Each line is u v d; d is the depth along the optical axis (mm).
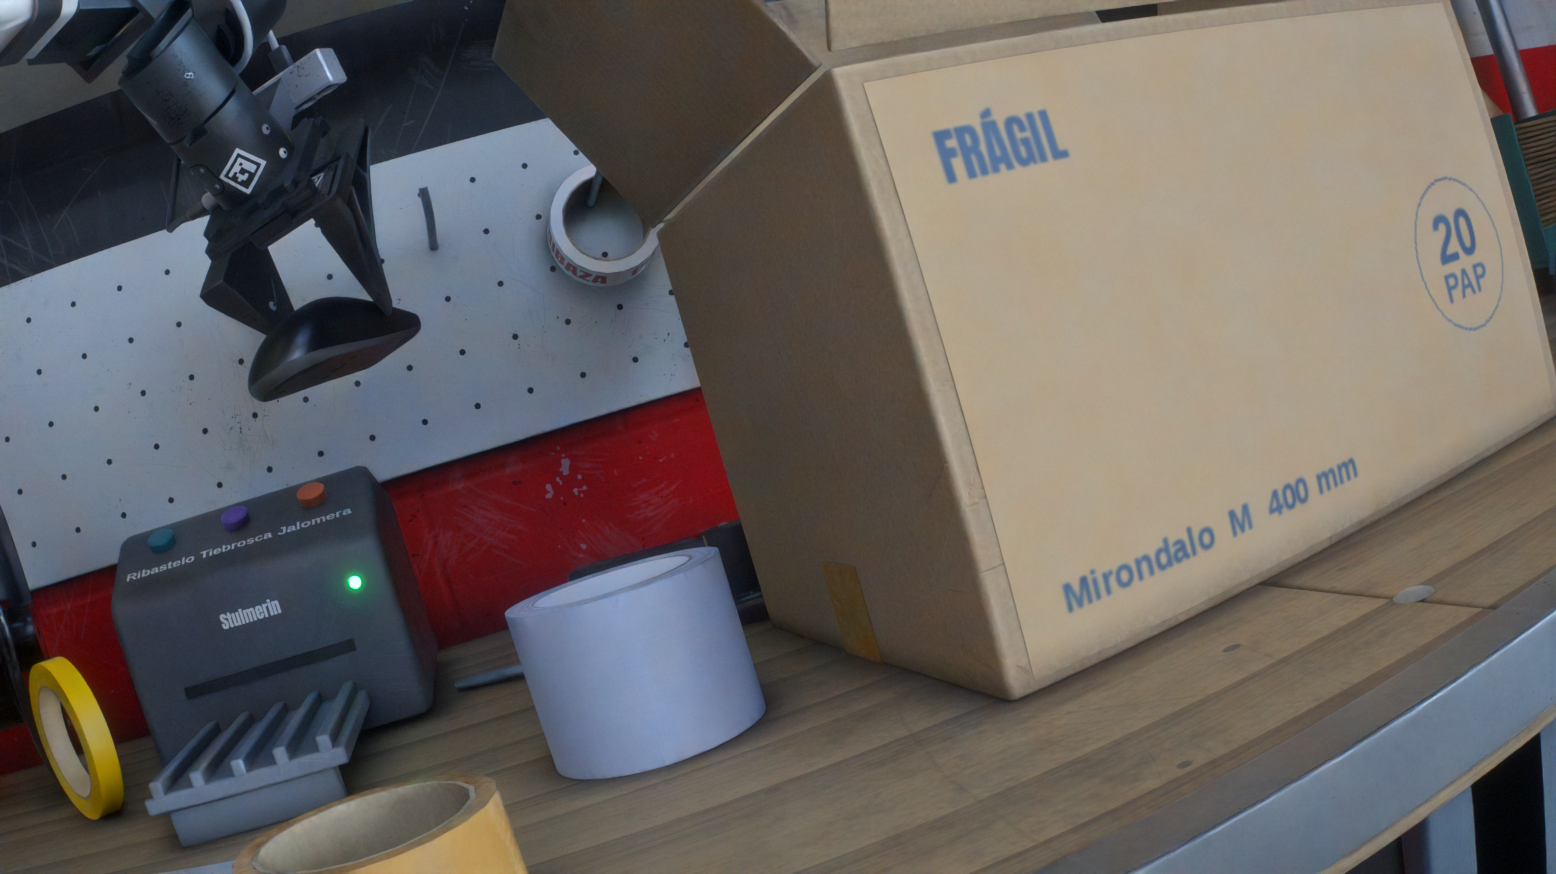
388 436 1033
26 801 774
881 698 514
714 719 515
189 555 737
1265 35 514
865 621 579
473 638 1063
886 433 493
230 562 725
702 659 516
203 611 709
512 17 632
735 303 630
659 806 451
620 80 594
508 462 1080
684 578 518
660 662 507
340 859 379
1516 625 326
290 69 695
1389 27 544
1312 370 506
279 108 683
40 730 690
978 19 459
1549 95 1475
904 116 452
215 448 993
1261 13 515
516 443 1083
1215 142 498
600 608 503
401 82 1071
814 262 514
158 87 573
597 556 1096
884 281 454
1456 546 431
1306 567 487
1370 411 517
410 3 1076
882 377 481
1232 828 286
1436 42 557
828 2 430
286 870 358
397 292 1041
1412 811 305
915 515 489
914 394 458
